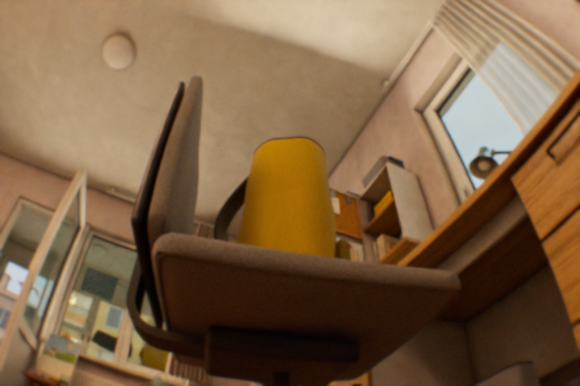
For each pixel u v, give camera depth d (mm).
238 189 770
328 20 2374
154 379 2584
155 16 2314
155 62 2605
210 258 412
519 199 735
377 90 2785
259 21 2389
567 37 1116
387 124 2662
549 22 1231
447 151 1976
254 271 426
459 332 1223
